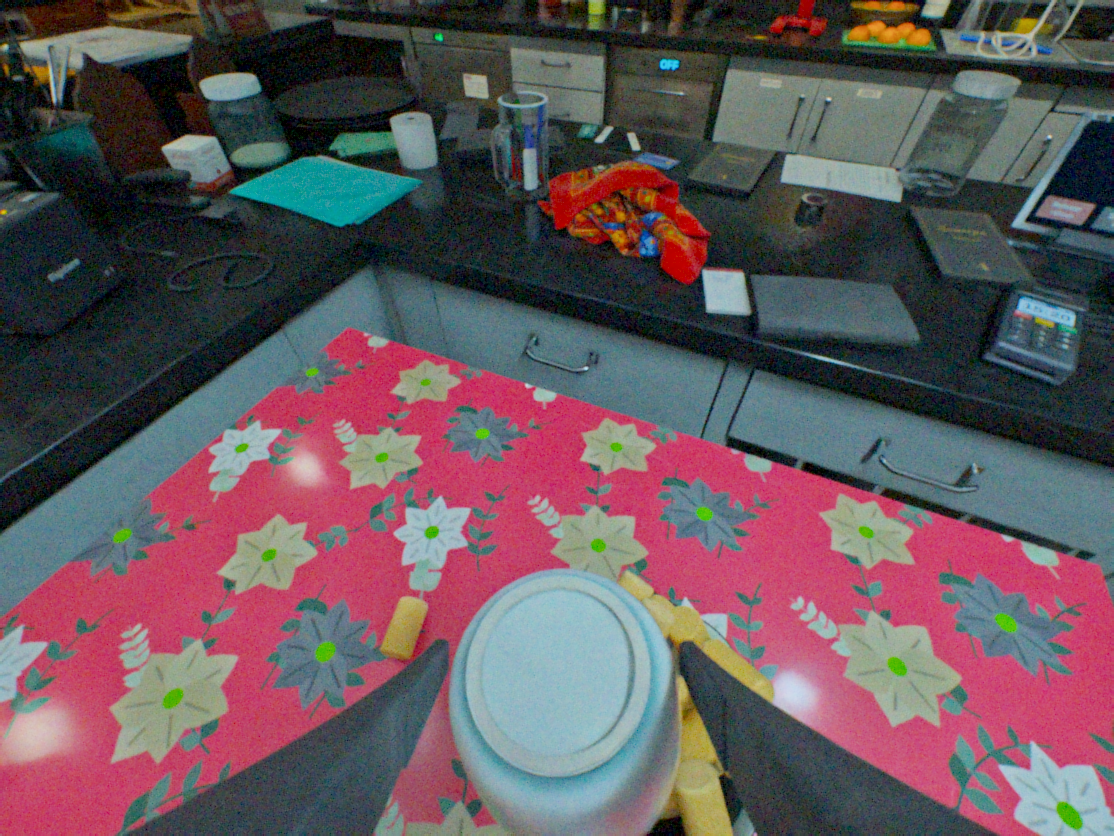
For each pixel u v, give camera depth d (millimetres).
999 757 324
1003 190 880
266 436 520
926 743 330
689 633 287
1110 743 329
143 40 994
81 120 725
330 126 1084
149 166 922
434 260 741
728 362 694
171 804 311
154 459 619
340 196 869
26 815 308
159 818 71
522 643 149
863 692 351
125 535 441
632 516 450
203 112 965
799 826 78
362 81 1294
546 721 133
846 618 386
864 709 343
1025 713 341
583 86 2085
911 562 417
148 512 457
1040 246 743
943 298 652
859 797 76
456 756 327
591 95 2096
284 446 510
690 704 290
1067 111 1526
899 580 407
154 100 980
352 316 860
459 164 983
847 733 334
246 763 325
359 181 913
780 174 936
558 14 2140
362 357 607
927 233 752
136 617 391
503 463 493
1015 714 341
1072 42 1705
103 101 830
